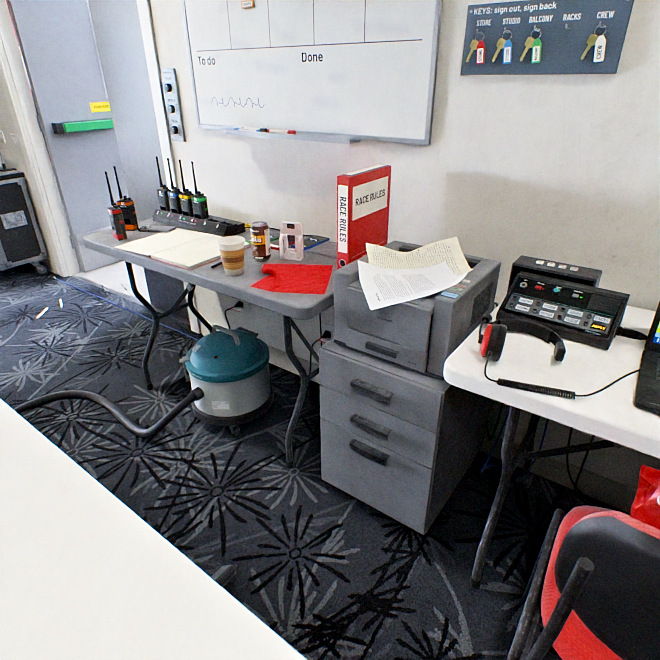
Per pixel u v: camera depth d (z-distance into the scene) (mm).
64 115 3210
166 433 2002
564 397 968
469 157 1482
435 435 1283
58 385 2321
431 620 1308
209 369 1859
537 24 1237
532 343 1161
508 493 1698
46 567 556
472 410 1528
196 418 2087
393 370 1317
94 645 479
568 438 1629
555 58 1243
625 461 1565
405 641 1260
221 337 1959
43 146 3206
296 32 1651
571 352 1122
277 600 1362
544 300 1233
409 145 1583
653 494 809
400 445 1377
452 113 1461
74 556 568
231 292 1511
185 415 2106
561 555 693
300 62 1687
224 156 2108
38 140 3172
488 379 1013
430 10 1373
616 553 607
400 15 1427
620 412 924
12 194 3266
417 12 1396
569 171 1335
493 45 1315
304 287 1476
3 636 488
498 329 1054
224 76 1915
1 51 2880
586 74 1227
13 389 2295
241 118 1948
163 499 1691
